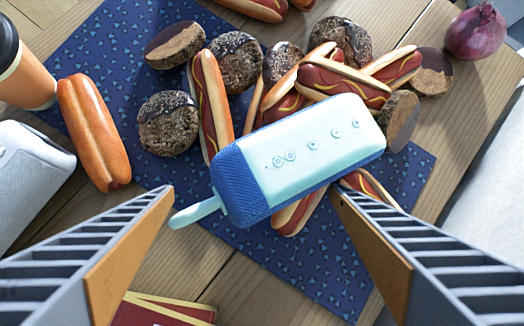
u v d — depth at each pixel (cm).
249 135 14.8
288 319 34.3
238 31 37.2
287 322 34.2
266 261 34.9
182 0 40.9
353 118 15.7
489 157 41.9
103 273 8.7
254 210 14.0
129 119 36.5
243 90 37.2
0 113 35.2
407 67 38.4
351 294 35.3
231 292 34.1
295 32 42.4
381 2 45.3
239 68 36.7
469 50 40.4
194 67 34.7
